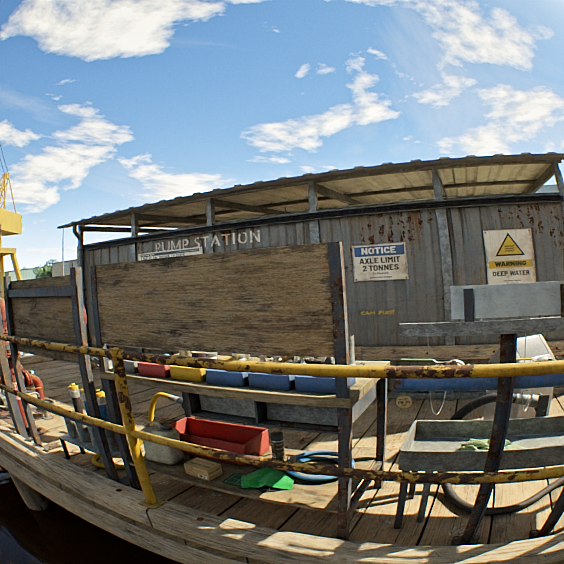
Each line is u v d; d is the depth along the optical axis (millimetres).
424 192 5076
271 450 1860
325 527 1411
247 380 1512
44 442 2321
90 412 1792
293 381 1432
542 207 2955
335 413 1401
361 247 3668
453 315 1137
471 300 1102
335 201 5631
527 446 1294
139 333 1648
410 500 1587
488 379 1127
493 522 1185
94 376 4789
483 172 3711
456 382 1168
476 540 1059
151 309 1614
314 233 3862
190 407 1611
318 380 1350
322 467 1099
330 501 1365
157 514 1346
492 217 3156
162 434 1774
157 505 1425
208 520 1324
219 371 1522
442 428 1596
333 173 3554
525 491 1393
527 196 2992
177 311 1553
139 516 1398
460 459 1228
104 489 1533
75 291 1796
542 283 1016
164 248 4674
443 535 1182
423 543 1148
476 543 1033
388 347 3520
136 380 1664
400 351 3471
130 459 1777
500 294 1075
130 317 1670
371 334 3637
